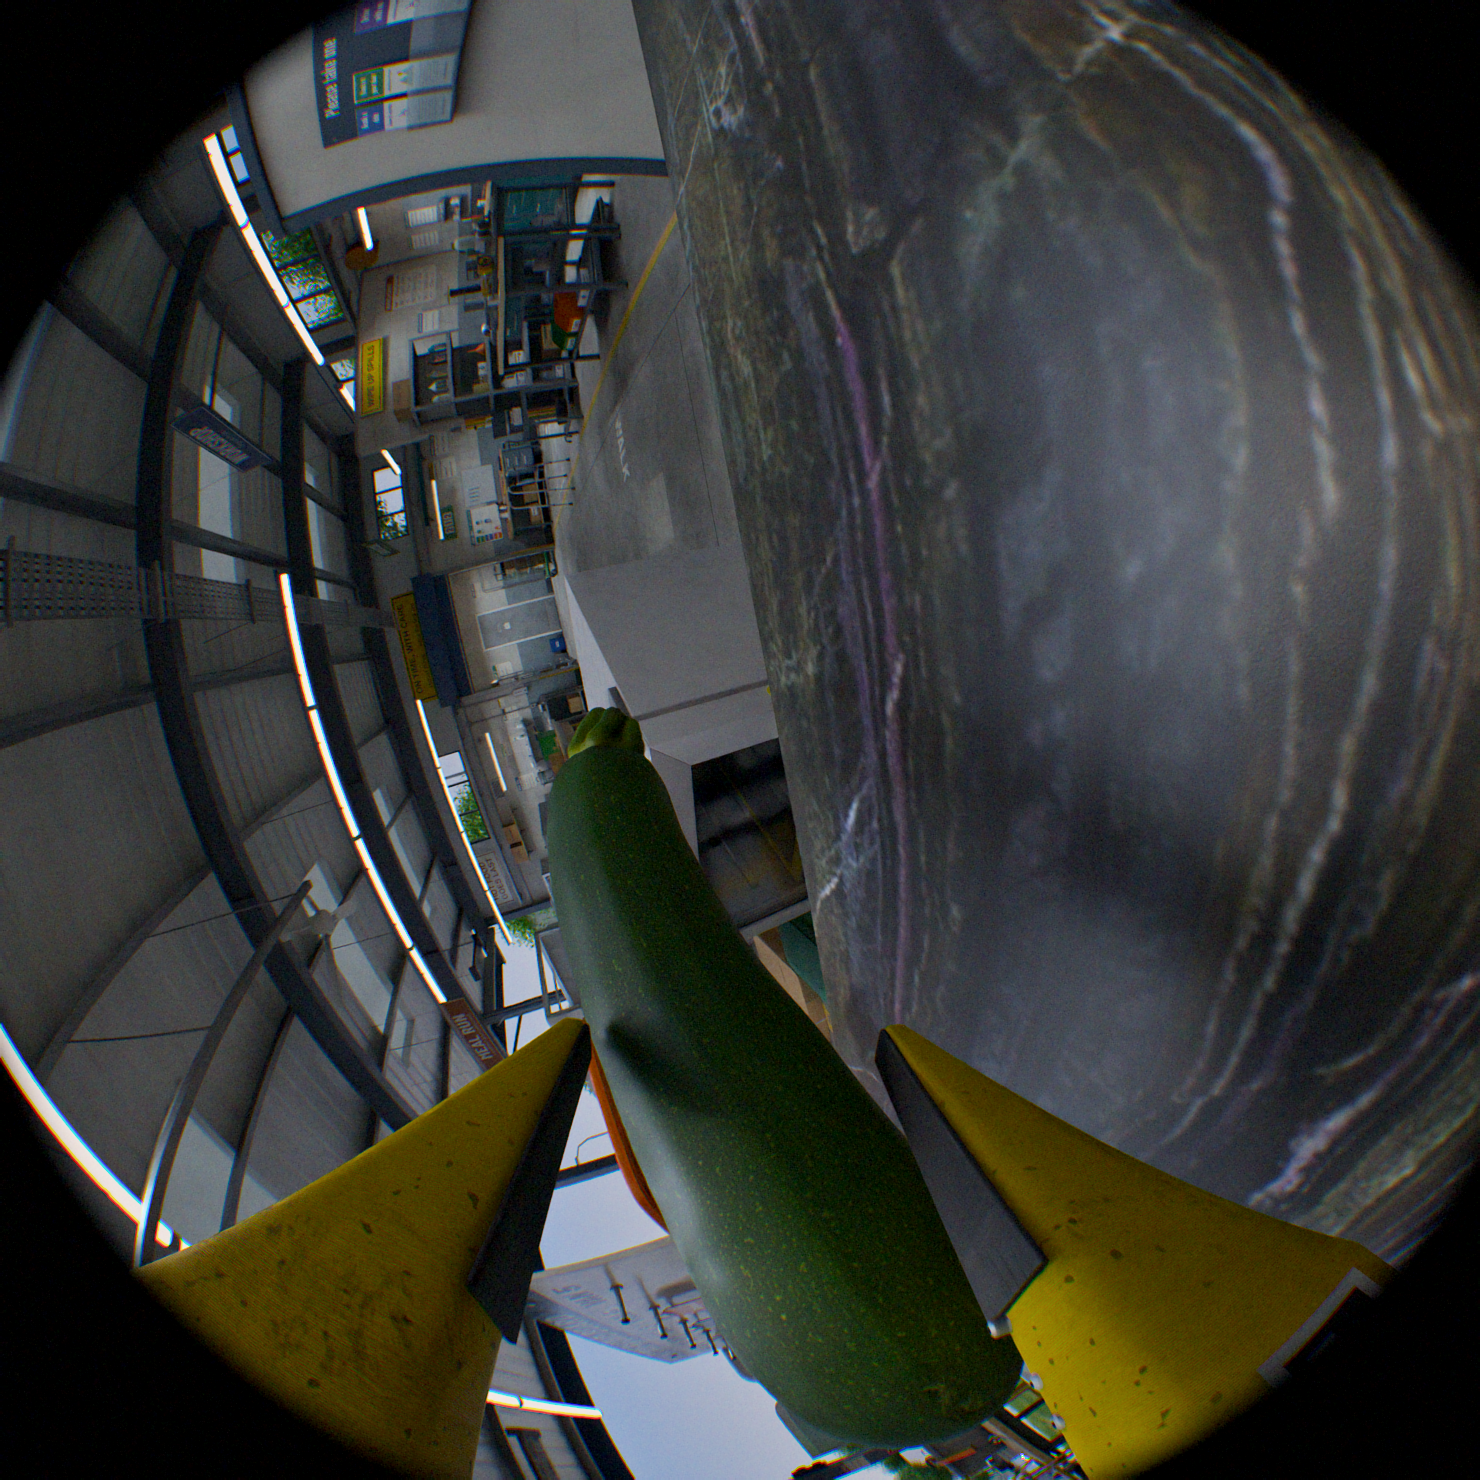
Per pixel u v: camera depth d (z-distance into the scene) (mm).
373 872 3649
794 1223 51
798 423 132
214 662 2844
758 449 155
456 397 3988
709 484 2186
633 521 3502
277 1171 1348
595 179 2352
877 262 83
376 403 3552
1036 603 86
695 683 538
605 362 3176
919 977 158
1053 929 100
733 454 171
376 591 7687
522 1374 1531
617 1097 76
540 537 9023
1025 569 85
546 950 4134
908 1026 173
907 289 80
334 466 6518
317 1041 2651
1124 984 82
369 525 7447
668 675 548
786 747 202
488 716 9157
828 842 192
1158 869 73
